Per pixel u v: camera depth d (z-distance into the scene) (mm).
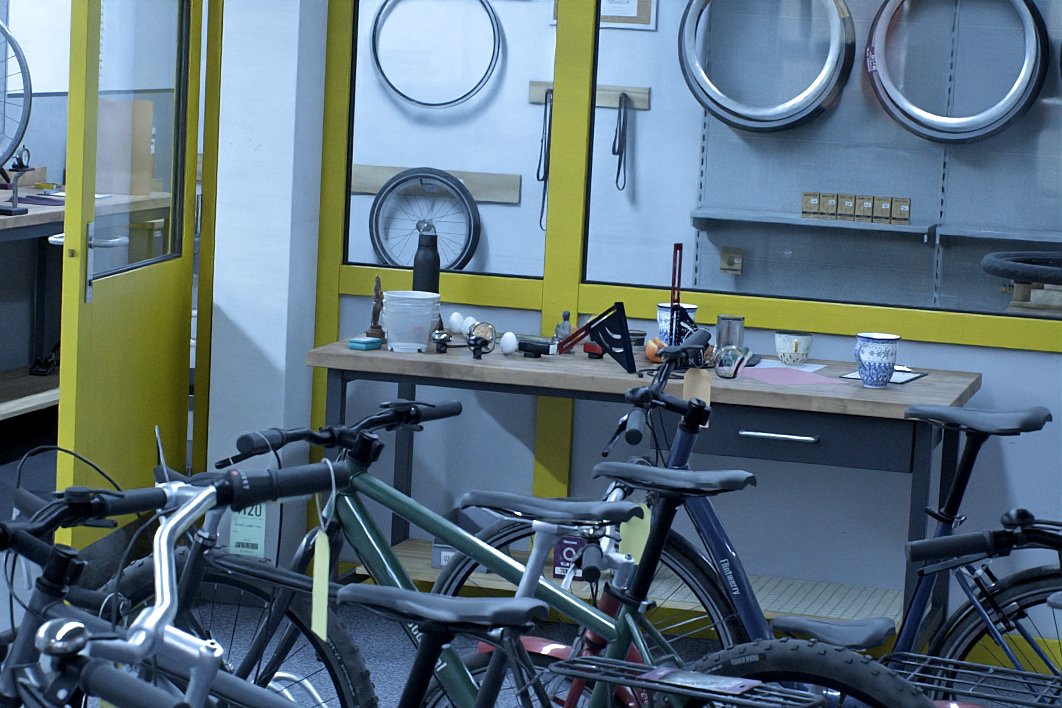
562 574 7014
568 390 6665
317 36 7419
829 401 6431
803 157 11163
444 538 4605
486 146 11566
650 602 4452
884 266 11118
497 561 4561
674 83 11314
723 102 11030
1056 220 10909
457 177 11594
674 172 11354
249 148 7353
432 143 11631
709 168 11276
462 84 11567
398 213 11706
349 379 6896
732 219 10998
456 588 5595
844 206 10911
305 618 4738
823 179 11150
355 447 4677
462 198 11503
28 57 10496
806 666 4306
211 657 2845
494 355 6869
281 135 7324
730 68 11208
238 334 7419
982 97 10939
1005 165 10942
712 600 5437
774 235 11230
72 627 2634
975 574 5096
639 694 5025
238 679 3459
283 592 4706
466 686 4600
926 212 11048
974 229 10794
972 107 10954
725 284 11308
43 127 10671
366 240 11758
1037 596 5073
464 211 11515
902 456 6437
